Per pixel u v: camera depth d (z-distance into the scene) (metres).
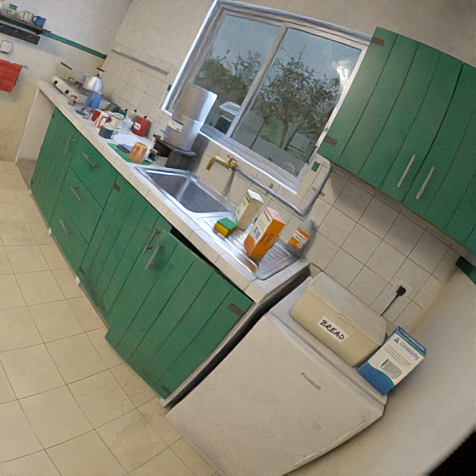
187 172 1.830
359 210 1.206
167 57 2.194
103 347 1.345
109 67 2.709
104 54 2.770
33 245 1.810
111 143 1.647
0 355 1.004
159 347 1.121
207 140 1.845
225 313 0.965
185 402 0.992
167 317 1.103
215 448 0.855
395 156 0.891
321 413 0.648
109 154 1.516
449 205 0.736
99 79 2.319
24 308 1.324
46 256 1.781
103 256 1.481
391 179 0.894
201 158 1.861
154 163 1.683
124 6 2.618
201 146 1.871
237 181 1.670
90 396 1.040
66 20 2.337
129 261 1.340
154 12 2.377
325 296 0.839
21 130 2.593
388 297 1.046
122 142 1.781
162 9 2.311
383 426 0.507
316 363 0.707
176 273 1.086
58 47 2.427
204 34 2.056
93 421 0.924
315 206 1.354
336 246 1.257
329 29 1.439
